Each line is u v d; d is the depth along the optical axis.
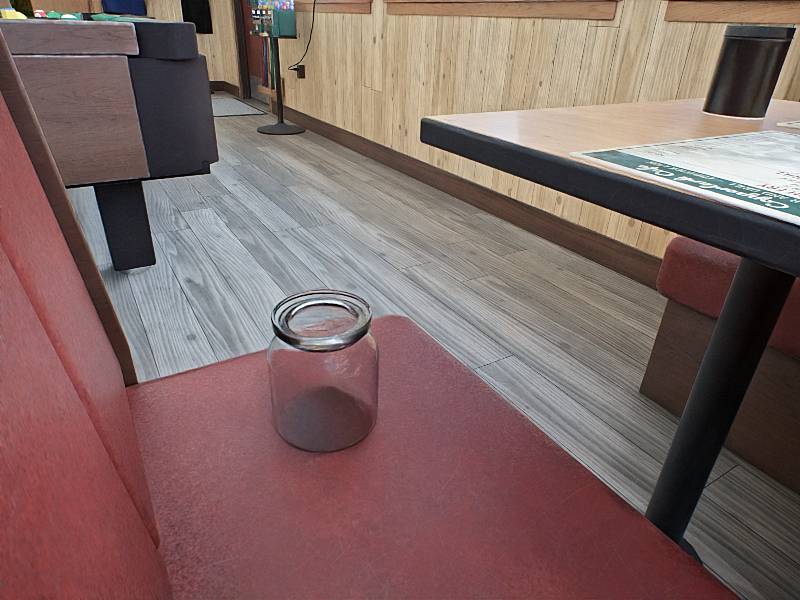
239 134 4.118
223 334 1.548
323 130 4.121
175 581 0.406
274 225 2.365
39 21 1.237
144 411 0.577
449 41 2.619
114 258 1.797
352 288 1.842
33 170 0.465
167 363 1.411
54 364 0.264
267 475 0.503
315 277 1.909
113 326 0.588
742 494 1.081
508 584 0.414
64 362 0.307
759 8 1.450
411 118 3.057
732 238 0.348
